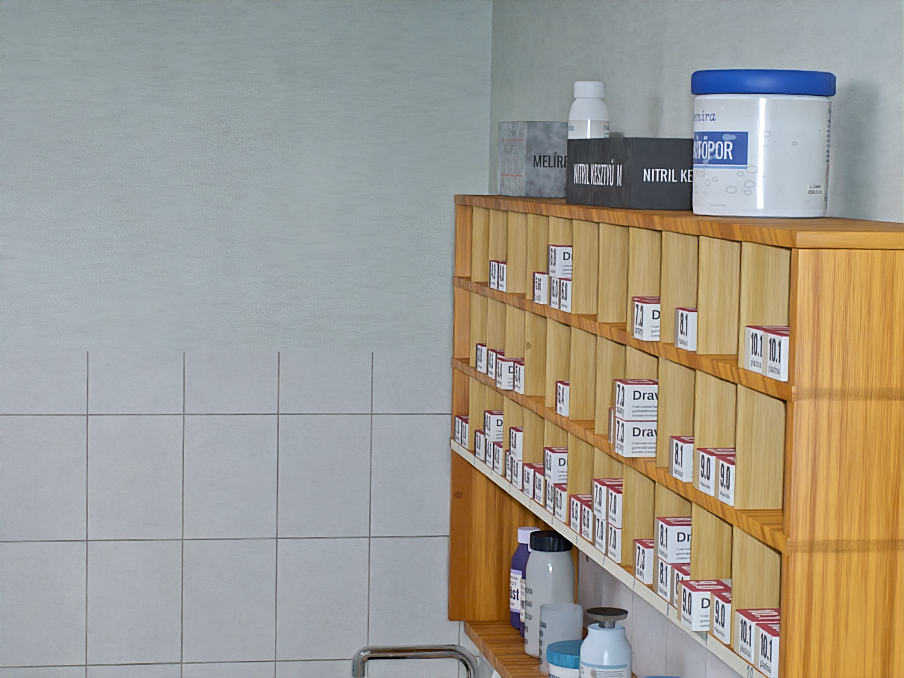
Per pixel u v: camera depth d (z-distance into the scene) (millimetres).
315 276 3385
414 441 3436
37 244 3306
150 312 3345
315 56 3355
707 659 2230
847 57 1831
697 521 1682
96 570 3365
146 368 3352
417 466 3441
